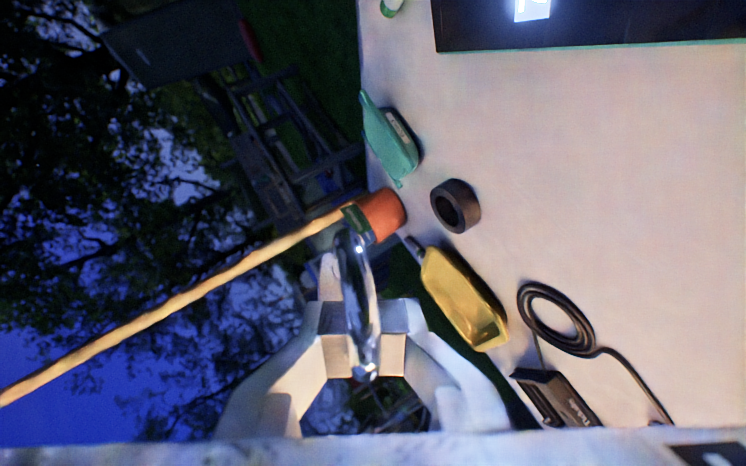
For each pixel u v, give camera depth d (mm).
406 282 3621
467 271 334
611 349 206
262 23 3303
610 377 222
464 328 423
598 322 203
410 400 11996
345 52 1835
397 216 421
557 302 223
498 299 316
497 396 58
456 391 59
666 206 130
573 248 189
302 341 75
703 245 126
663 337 165
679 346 159
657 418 201
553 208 187
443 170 279
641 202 139
